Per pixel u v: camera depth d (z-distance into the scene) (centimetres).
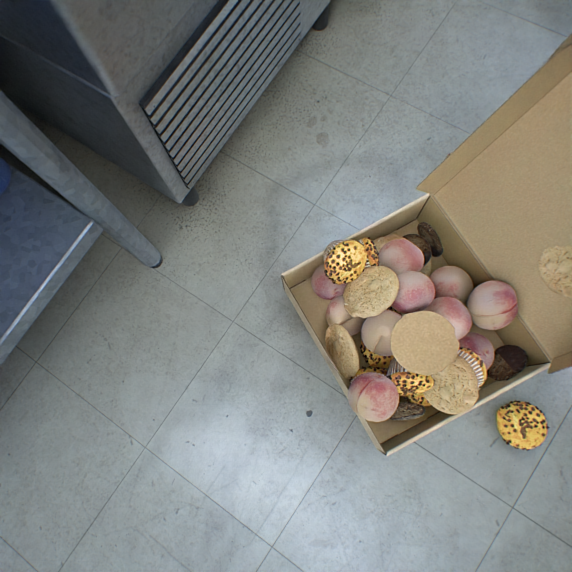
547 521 69.6
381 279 69.0
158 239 88.1
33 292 60.0
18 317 59.6
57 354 85.5
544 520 69.7
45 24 43.4
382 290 67.7
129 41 47.0
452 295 72.0
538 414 68.2
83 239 61.7
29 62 57.6
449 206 71.2
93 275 88.1
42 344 86.3
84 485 79.5
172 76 56.2
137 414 81.1
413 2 92.7
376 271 70.6
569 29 87.1
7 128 42.8
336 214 84.7
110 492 78.7
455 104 86.6
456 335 66.0
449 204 71.1
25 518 79.5
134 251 76.4
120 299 86.3
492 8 90.2
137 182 91.5
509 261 66.2
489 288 63.9
